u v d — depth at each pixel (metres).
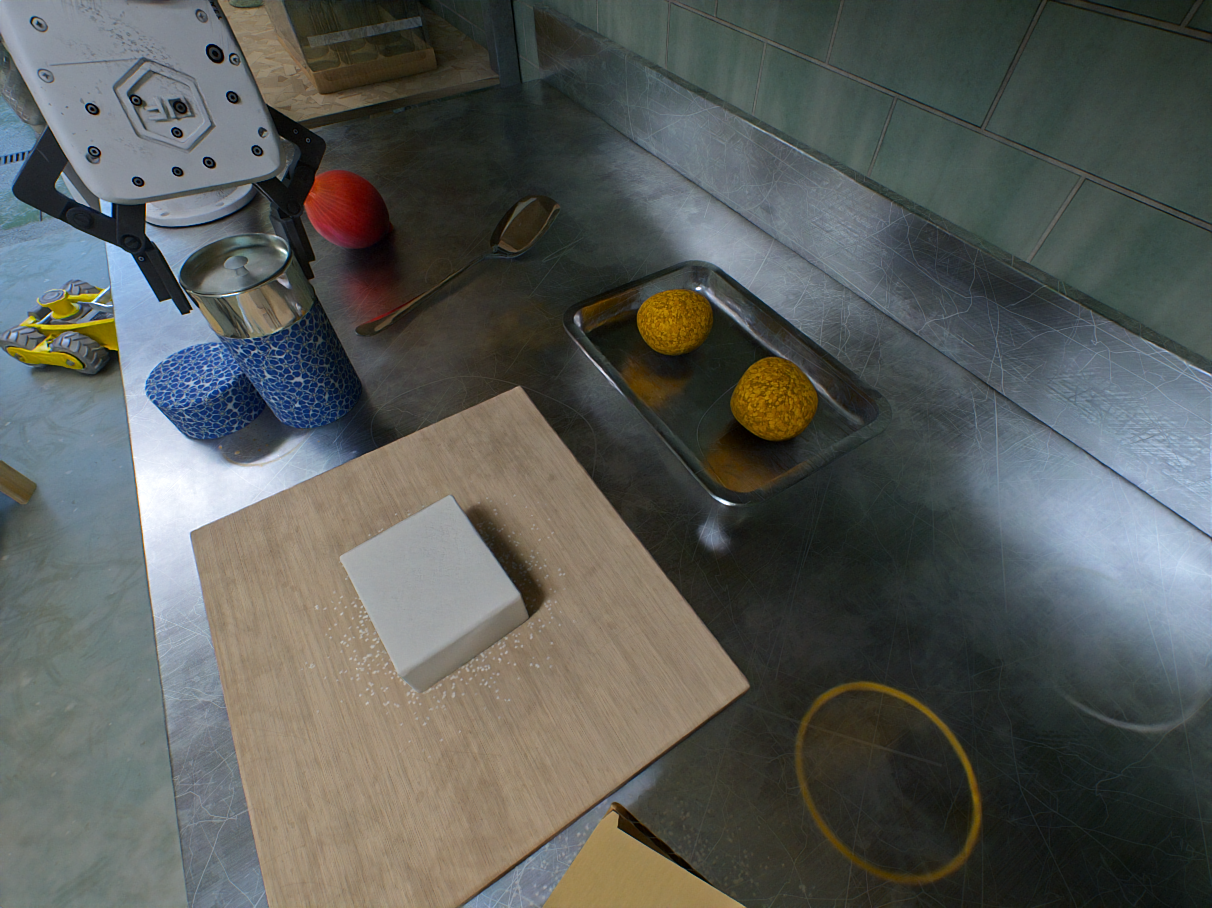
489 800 0.265
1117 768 0.285
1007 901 0.253
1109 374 0.373
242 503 0.388
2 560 1.371
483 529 0.355
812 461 0.374
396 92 0.875
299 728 0.285
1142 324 0.356
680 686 0.296
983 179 0.403
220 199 0.618
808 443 0.414
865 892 0.256
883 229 0.469
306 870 0.250
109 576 1.342
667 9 0.592
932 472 0.398
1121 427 0.380
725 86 0.570
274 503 0.369
